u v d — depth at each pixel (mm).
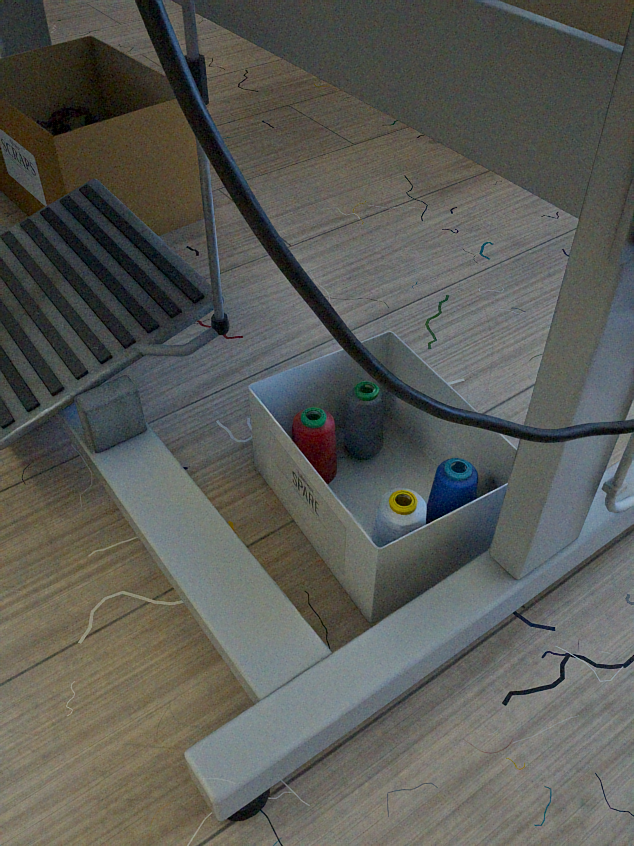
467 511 579
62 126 1101
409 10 515
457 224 1042
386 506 601
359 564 584
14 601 627
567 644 602
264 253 989
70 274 735
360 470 727
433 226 1038
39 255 770
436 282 946
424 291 932
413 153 1189
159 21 203
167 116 925
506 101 481
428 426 721
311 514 638
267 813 513
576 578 645
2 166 1043
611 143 350
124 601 628
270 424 646
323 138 1224
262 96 1341
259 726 492
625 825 507
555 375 444
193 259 979
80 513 691
